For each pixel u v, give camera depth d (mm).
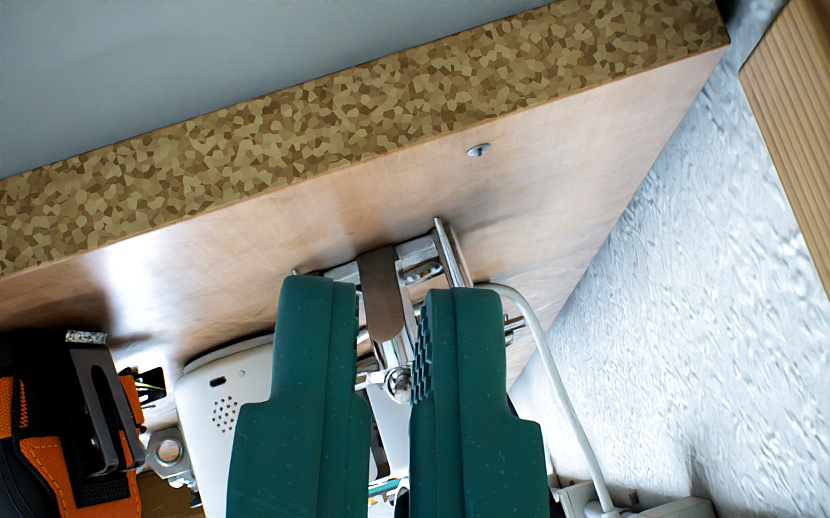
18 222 303
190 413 513
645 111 348
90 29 331
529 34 309
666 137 394
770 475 446
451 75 308
